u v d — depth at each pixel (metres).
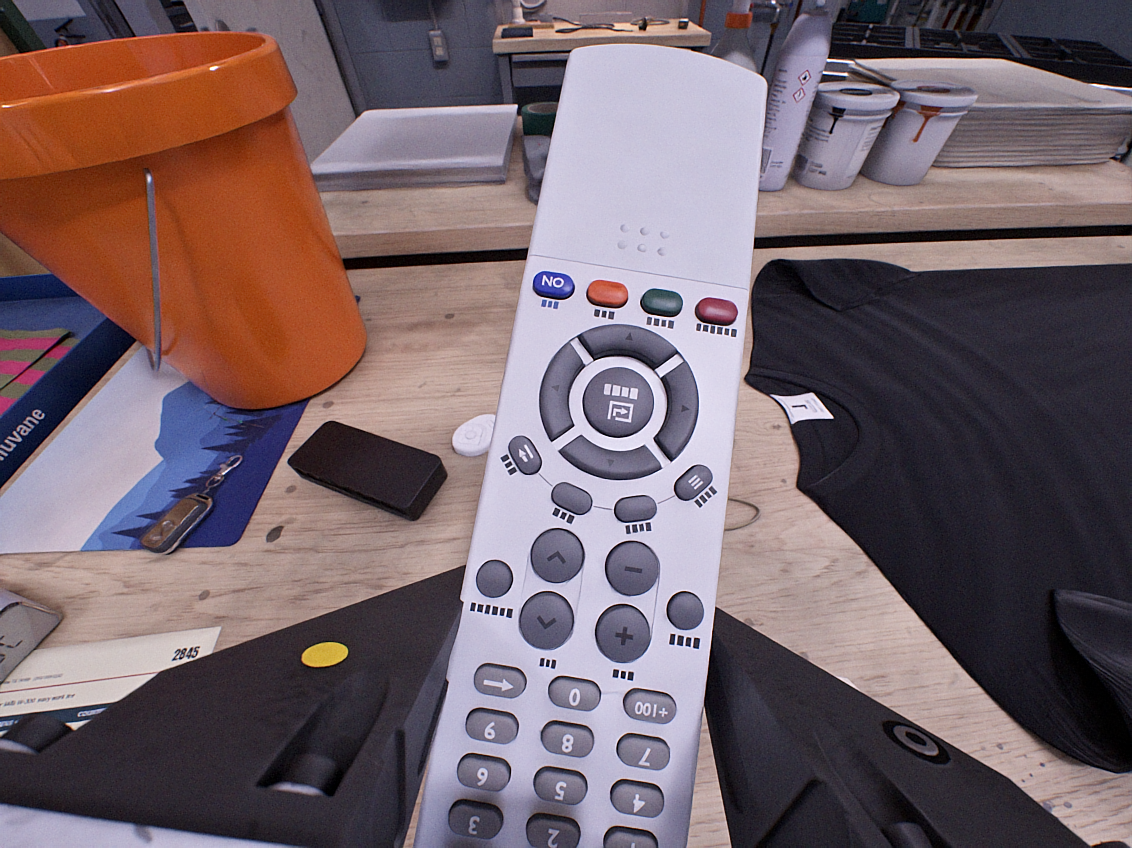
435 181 0.728
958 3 2.505
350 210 0.678
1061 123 0.706
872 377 0.459
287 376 0.420
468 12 2.024
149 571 0.338
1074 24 1.811
